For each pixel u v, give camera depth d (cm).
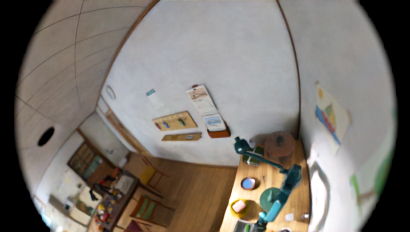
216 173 194.3
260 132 115.9
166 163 278.5
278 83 76.9
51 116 57.6
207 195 164.0
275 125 102.8
